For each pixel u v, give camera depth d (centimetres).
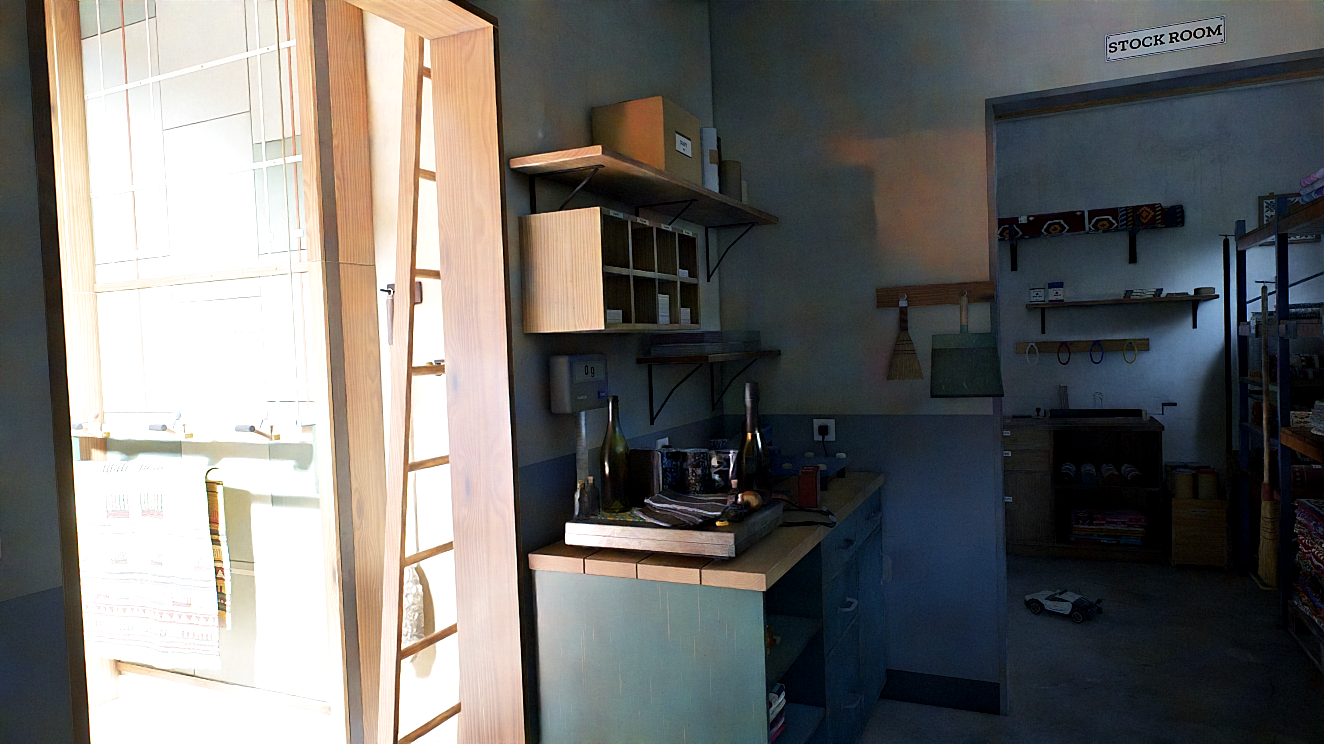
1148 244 525.7
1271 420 415.3
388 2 188.9
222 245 309.7
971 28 295.2
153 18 320.0
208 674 324.4
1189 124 513.5
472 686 216.5
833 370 321.9
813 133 320.8
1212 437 516.1
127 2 326.1
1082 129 538.3
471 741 217.5
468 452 213.5
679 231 245.5
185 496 294.7
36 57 111.7
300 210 292.0
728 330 339.4
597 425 247.1
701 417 320.3
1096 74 279.4
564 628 208.4
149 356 330.5
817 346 324.1
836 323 320.5
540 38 223.5
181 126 317.0
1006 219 530.6
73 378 334.7
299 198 292.0
